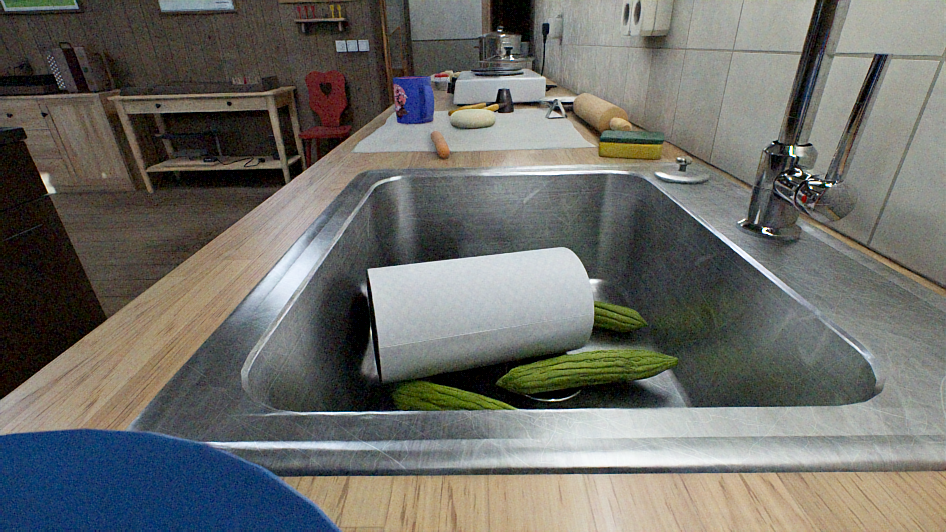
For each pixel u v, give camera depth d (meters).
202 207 3.456
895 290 0.326
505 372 0.519
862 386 0.263
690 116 0.717
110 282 2.370
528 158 0.731
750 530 0.174
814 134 0.453
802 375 0.315
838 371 0.285
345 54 3.765
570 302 0.475
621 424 0.221
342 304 0.448
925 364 0.254
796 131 0.383
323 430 0.223
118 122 3.722
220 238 0.459
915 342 0.272
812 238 0.412
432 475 0.201
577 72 1.522
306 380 0.353
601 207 0.662
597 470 0.199
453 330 0.441
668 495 0.189
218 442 0.218
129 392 0.255
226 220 3.178
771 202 0.405
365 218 0.555
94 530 0.115
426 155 0.772
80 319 1.483
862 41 0.394
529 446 0.208
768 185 0.403
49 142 3.701
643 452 0.204
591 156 0.731
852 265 0.363
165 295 0.355
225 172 4.232
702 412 0.226
